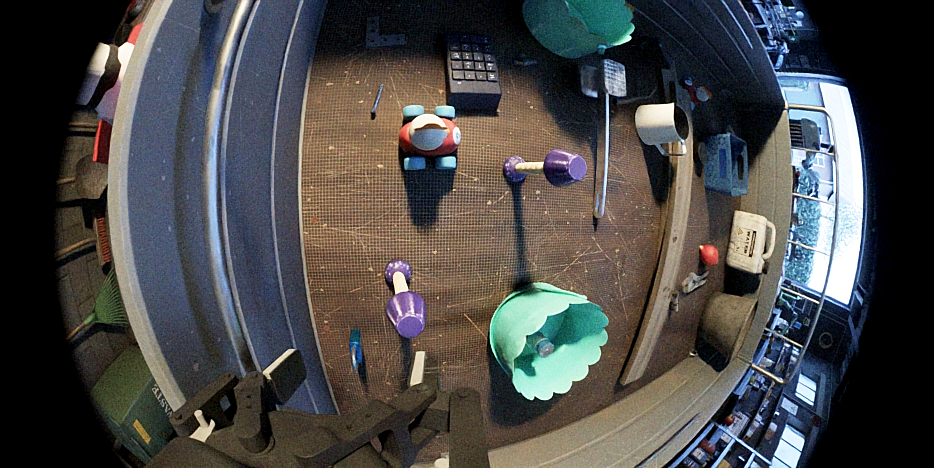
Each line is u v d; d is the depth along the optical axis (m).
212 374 0.105
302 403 0.266
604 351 0.606
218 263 0.099
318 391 0.349
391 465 0.079
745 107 0.648
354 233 0.383
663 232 0.562
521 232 0.460
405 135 0.339
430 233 0.416
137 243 0.055
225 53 0.075
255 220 0.209
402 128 0.347
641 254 0.571
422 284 0.429
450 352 0.470
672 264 0.563
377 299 0.413
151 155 0.060
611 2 0.323
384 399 0.454
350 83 0.334
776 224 0.585
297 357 0.137
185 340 0.086
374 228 0.391
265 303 0.221
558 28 0.330
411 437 0.093
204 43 0.075
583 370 0.428
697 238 0.664
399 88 0.357
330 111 0.336
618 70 0.362
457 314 0.457
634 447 0.500
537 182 0.450
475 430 0.076
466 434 0.074
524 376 0.455
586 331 0.461
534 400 0.569
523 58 0.387
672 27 0.447
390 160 0.377
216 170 0.092
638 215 0.542
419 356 0.138
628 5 0.334
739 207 0.796
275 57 0.192
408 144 0.345
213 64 0.095
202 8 0.054
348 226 0.379
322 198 0.359
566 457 0.530
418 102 0.370
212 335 0.118
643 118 0.466
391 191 0.387
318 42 0.301
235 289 0.164
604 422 0.634
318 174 0.351
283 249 0.288
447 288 0.442
